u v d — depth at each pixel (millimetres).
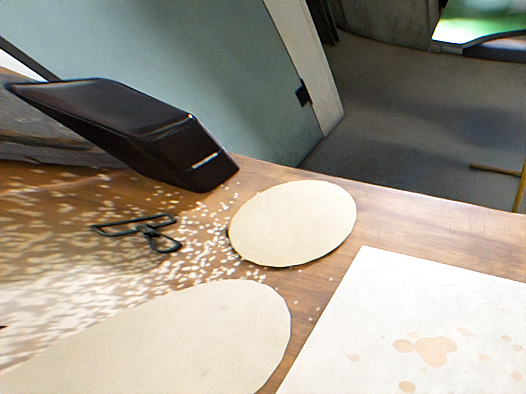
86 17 1137
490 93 2279
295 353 273
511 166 1811
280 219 362
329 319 282
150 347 278
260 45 1504
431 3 2427
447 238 348
